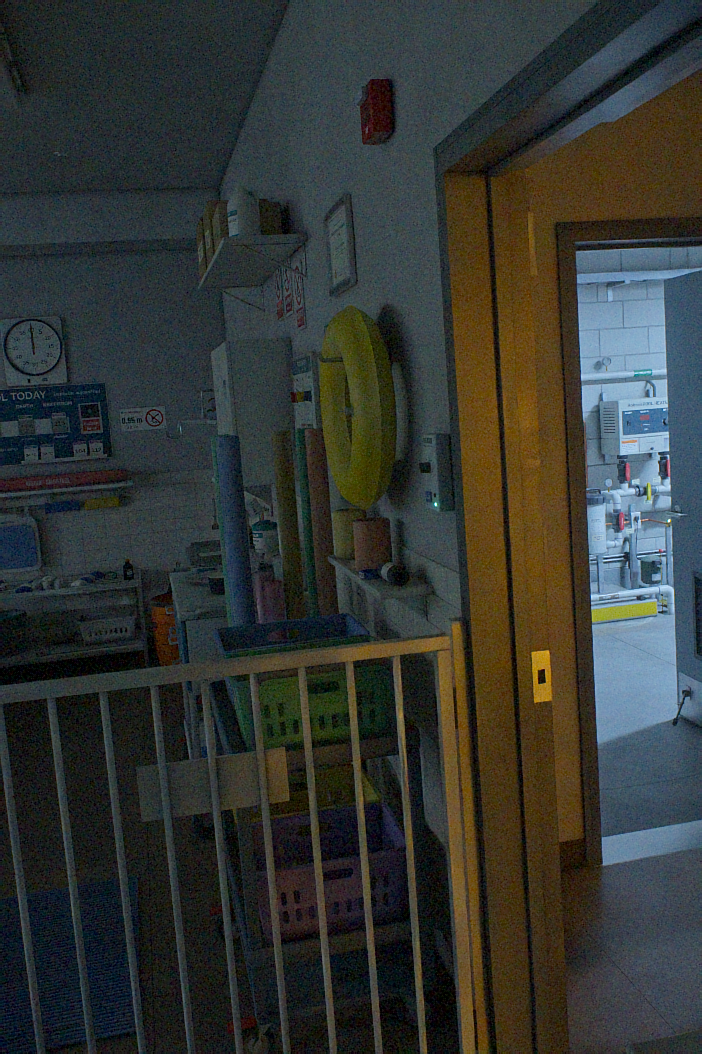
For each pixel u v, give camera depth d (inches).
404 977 98.53
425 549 94.77
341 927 96.92
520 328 79.57
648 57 53.00
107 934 121.41
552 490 123.67
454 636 82.38
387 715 95.38
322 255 128.38
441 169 77.31
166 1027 102.86
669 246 126.90
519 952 85.71
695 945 110.47
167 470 262.13
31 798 168.48
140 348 257.22
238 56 152.30
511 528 80.64
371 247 103.36
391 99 90.88
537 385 121.72
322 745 94.46
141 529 262.16
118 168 215.38
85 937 121.03
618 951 110.43
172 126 186.86
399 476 101.52
